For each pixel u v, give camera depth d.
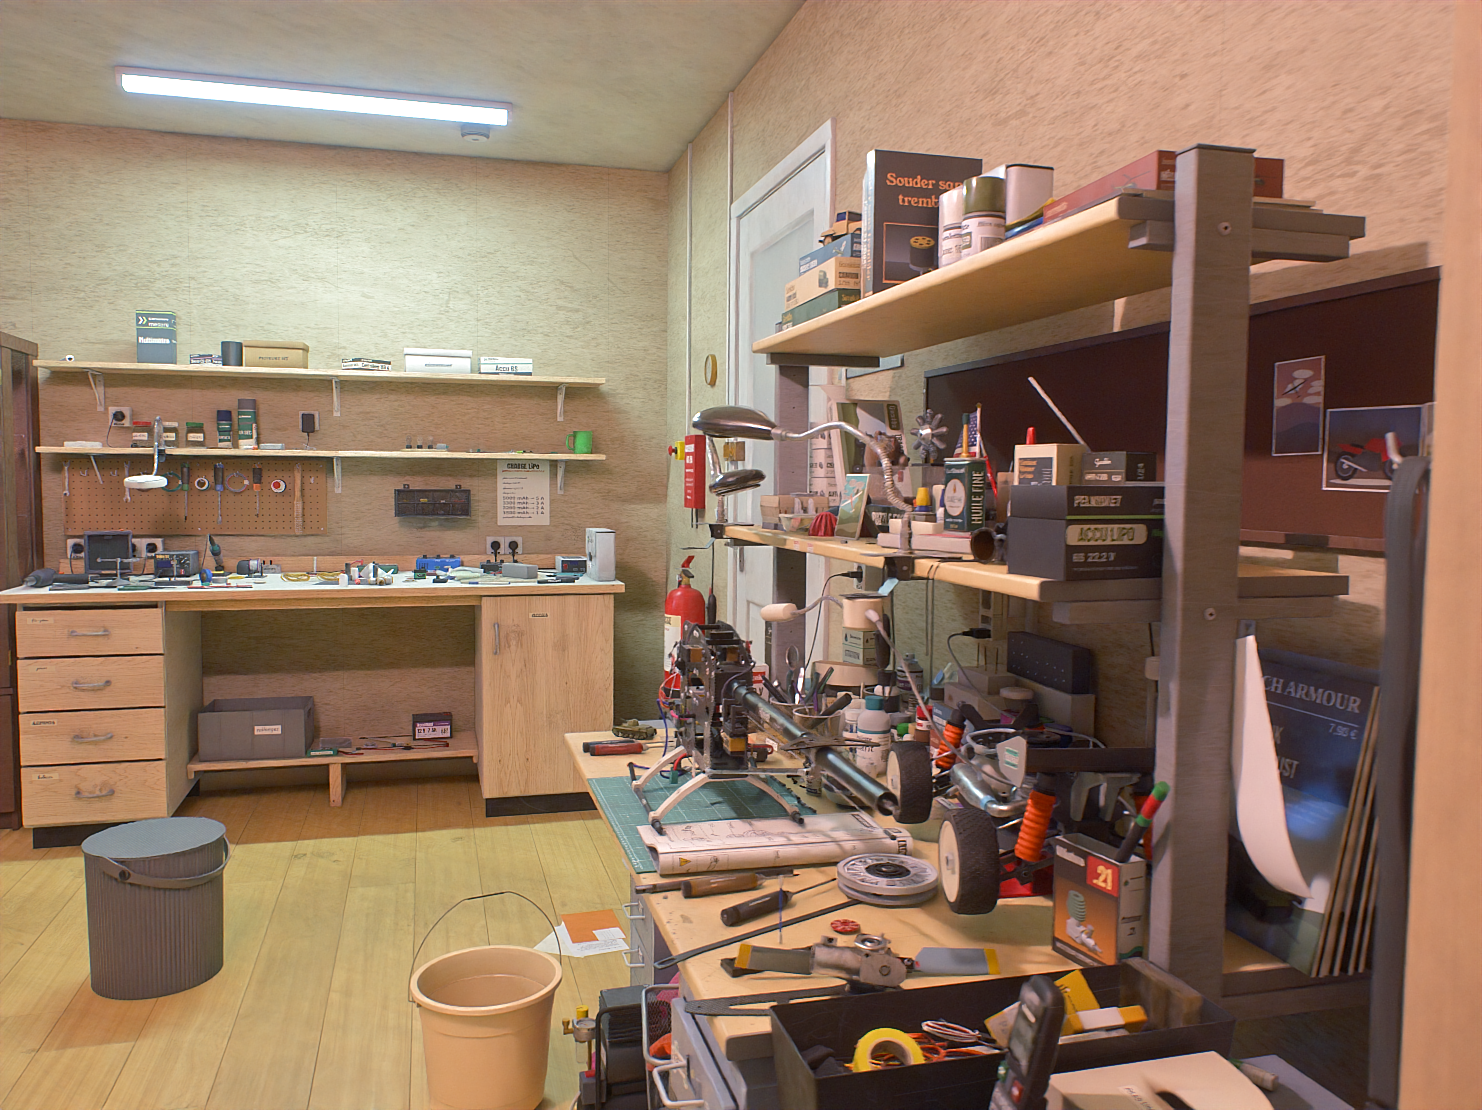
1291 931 1.165
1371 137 1.224
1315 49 1.299
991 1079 0.914
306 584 3.946
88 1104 2.221
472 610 4.640
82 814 3.684
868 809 1.691
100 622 3.660
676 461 4.623
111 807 3.706
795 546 1.741
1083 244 1.167
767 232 3.380
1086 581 1.063
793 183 3.139
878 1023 1.015
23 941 2.986
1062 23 1.811
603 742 2.027
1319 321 1.285
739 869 1.428
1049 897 1.342
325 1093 2.269
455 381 4.456
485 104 3.838
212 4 3.069
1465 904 0.701
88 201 4.173
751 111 3.525
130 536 4.081
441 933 3.063
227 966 2.847
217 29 3.242
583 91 3.738
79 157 4.156
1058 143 1.826
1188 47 1.514
